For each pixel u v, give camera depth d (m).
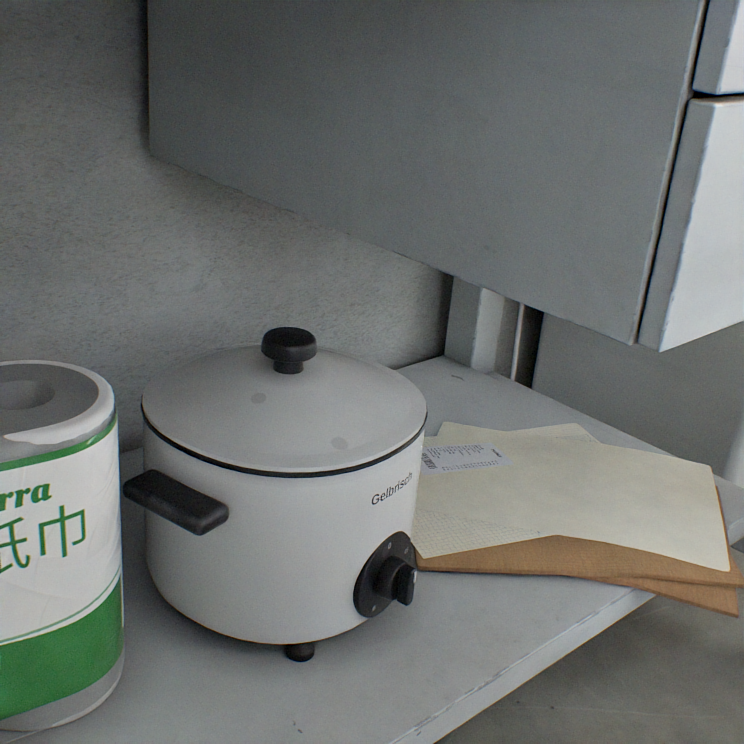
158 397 0.733
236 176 0.796
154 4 0.827
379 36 0.640
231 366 0.748
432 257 0.651
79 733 0.651
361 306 1.201
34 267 0.889
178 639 0.743
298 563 0.693
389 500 0.719
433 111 0.620
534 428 1.117
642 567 0.863
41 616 0.606
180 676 0.707
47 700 0.635
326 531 0.688
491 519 0.916
